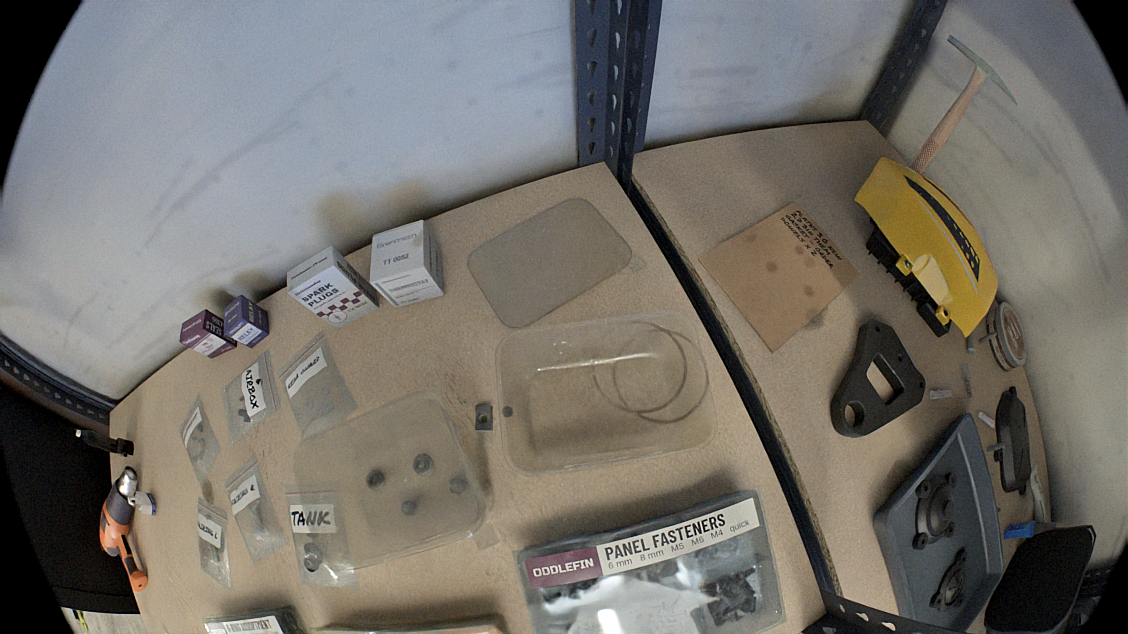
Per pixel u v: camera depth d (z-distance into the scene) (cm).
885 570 24.0
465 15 23.8
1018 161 23.3
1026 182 23.2
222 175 23.7
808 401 32.3
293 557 26.3
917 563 23.1
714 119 46.9
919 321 35.2
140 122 11.8
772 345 34.4
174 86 12.6
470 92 31.6
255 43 15.6
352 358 35.3
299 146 27.1
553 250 39.7
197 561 23.4
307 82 22.0
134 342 28.9
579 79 32.7
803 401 32.4
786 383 33.2
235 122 20.4
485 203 42.8
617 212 41.6
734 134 47.8
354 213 38.3
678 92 40.5
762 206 42.0
